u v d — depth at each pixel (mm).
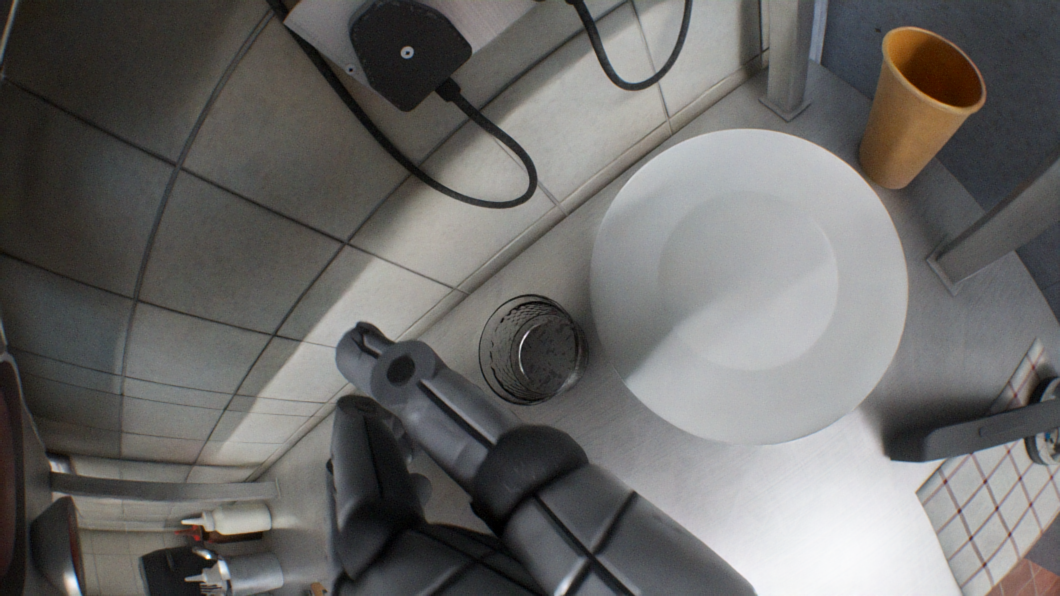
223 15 106
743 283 260
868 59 268
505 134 205
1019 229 92
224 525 426
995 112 137
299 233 244
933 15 145
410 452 114
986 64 120
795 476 217
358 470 56
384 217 278
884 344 181
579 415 319
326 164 214
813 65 290
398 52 130
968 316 167
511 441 55
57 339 133
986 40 105
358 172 233
